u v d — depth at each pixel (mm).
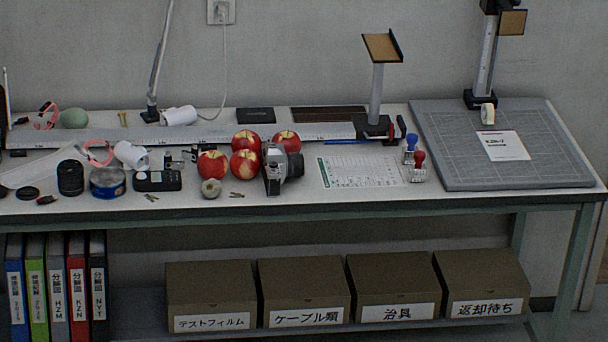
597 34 3132
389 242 3419
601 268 3869
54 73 2959
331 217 2785
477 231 3445
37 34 2894
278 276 3226
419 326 3248
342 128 2953
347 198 2740
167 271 3217
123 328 3155
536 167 2862
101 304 2996
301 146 2926
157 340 3136
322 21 2990
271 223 3318
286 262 3282
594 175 2888
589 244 3537
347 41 3032
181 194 2715
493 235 3462
